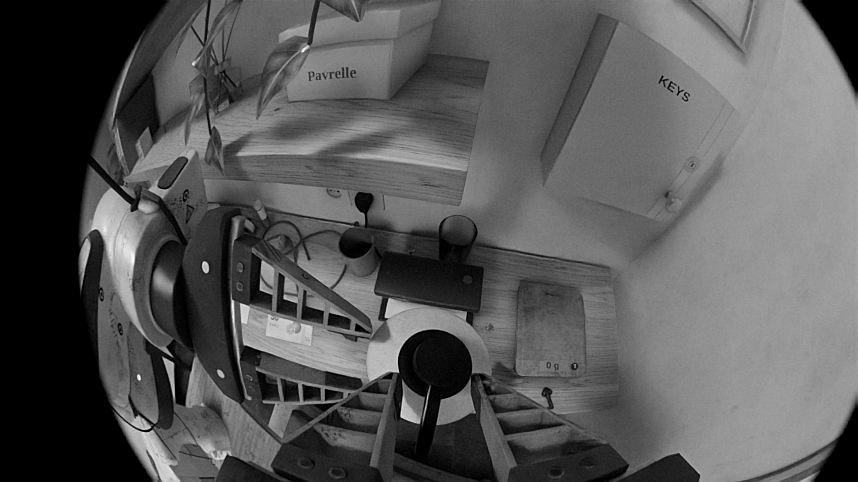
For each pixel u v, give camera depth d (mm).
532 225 639
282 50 88
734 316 317
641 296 660
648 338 585
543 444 66
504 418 77
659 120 283
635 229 611
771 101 161
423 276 519
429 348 91
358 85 203
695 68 238
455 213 624
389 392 88
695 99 231
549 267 716
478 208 605
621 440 522
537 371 548
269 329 471
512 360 570
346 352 505
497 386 103
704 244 445
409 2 185
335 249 624
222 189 548
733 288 336
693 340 422
